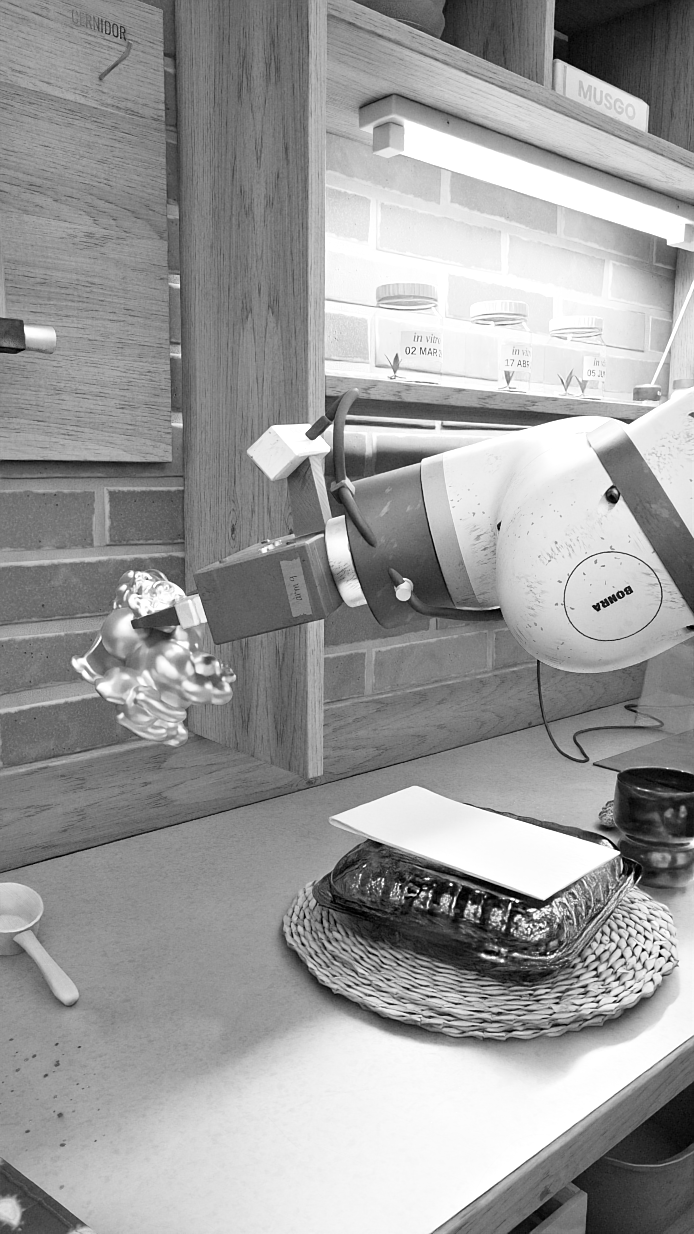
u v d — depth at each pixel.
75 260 0.888
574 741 1.369
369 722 1.220
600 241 1.450
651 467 0.409
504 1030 0.654
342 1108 0.580
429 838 0.776
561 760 1.287
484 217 1.278
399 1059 0.629
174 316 0.986
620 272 1.494
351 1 0.814
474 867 0.721
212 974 0.733
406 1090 0.597
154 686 0.617
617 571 0.412
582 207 1.225
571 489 0.429
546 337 1.397
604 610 0.418
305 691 0.881
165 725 0.639
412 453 1.240
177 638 0.643
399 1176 0.524
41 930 0.800
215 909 0.841
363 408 1.008
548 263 1.377
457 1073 0.615
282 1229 0.487
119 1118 0.569
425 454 1.256
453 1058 0.630
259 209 0.864
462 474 0.558
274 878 0.906
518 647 1.442
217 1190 0.513
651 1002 0.699
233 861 0.945
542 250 1.365
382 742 1.240
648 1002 0.699
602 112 1.124
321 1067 0.620
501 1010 0.655
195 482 0.992
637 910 0.807
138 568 0.994
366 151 1.128
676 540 0.402
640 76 1.255
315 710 0.888
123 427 0.942
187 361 0.981
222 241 0.913
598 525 0.414
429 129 1.005
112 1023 0.667
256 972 0.736
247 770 1.097
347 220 1.120
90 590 0.961
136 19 0.899
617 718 1.511
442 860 0.733
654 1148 1.117
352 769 1.210
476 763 1.271
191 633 0.657
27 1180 0.517
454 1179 0.522
